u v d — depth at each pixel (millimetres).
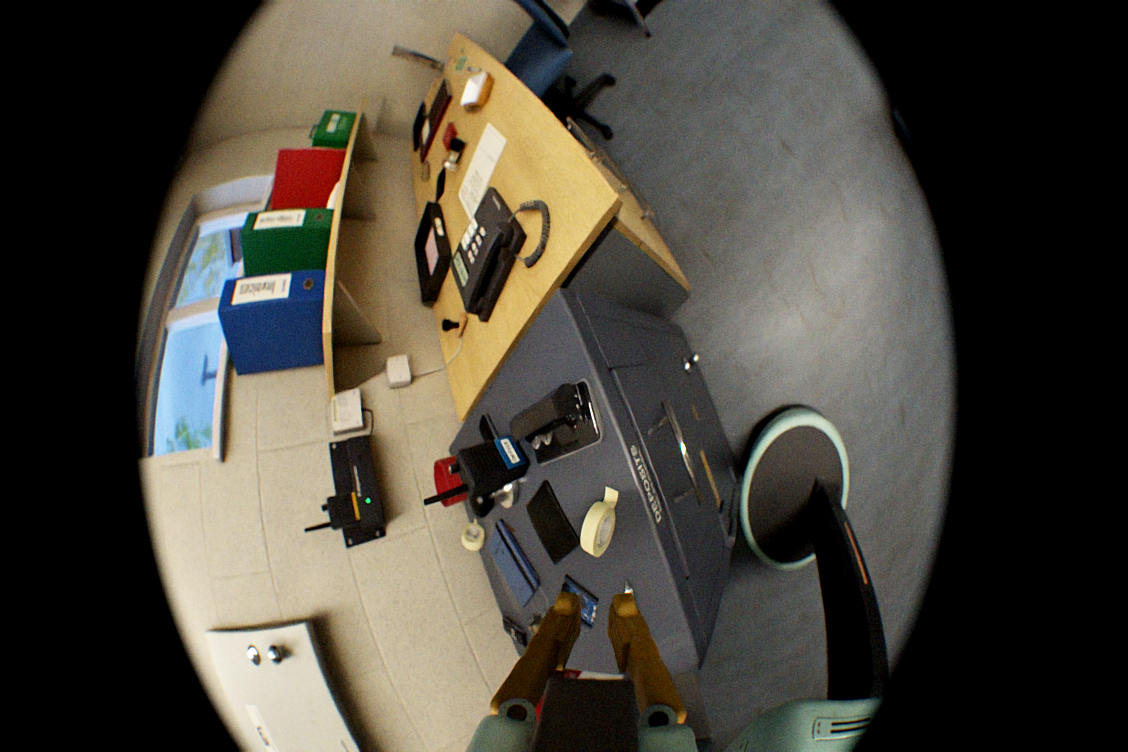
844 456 392
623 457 320
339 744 166
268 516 316
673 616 270
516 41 1005
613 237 457
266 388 400
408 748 289
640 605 307
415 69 889
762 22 327
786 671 522
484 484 376
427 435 697
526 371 437
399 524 549
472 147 657
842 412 492
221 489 223
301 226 400
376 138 1038
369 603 419
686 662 250
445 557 590
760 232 680
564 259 451
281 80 352
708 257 849
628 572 320
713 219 809
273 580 270
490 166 591
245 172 377
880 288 304
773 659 596
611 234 448
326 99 675
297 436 438
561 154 432
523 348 438
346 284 674
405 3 534
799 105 393
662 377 517
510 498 466
